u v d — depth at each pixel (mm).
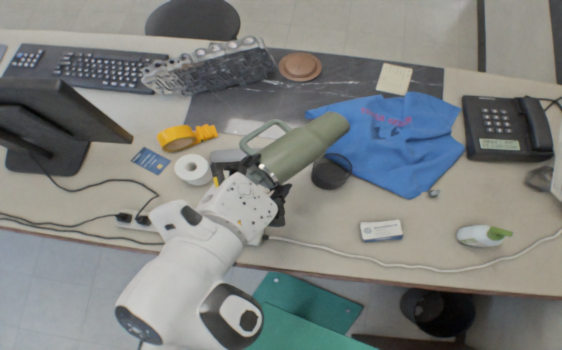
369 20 2231
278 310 1006
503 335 1372
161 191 978
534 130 934
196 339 454
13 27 2243
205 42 1096
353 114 1014
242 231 551
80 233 945
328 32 2206
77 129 802
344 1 2270
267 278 1828
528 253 932
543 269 921
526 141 951
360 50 2173
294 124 1023
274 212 629
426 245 940
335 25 2220
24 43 1091
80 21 2245
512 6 1784
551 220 955
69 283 1829
